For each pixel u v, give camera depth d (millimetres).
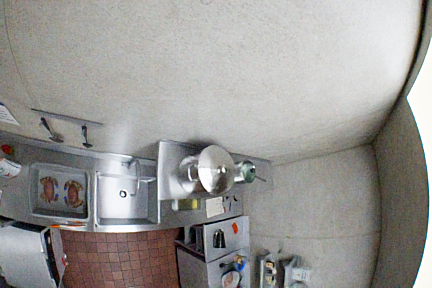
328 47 224
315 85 360
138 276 1500
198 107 480
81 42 171
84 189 862
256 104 474
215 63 302
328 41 209
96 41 185
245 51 269
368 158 997
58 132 514
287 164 1709
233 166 785
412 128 254
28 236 371
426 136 156
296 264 1270
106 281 1156
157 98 412
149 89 367
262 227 1780
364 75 272
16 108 226
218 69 321
